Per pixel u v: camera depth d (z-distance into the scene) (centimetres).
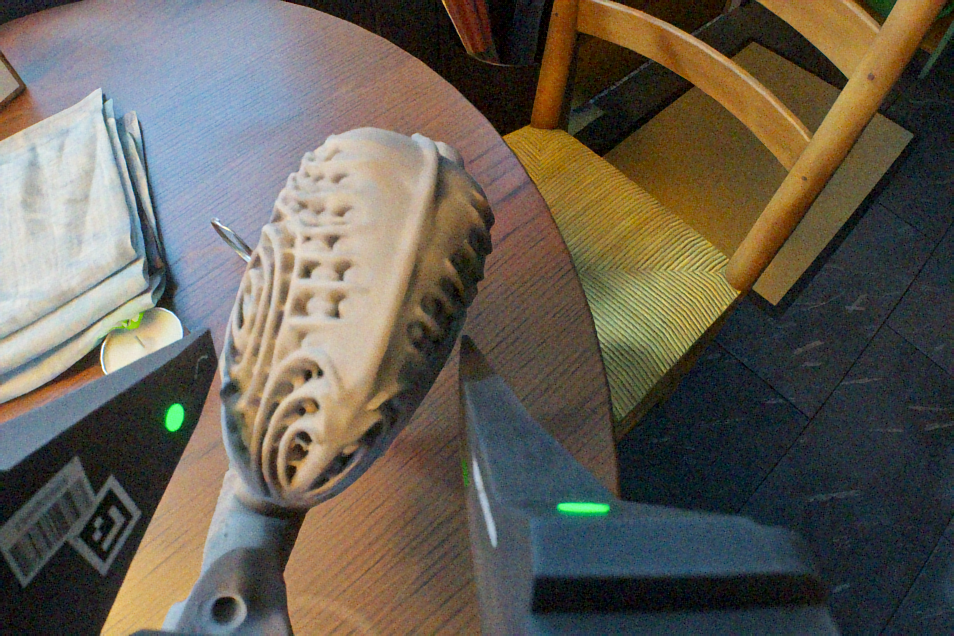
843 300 110.8
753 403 100.6
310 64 34.9
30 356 23.1
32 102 34.7
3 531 7.1
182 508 21.4
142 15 39.2
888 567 85.2
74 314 23.5
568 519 5.1
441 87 33.3
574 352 24.3
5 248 26.1
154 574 20.1
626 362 56.5
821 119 136.8
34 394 23.9
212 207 29.1
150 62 36.0
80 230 26.5
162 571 20.2
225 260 27.3
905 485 91.7
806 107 139.1
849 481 92.7
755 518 90.5
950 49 154.7
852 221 120.6
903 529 88.0
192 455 22.4
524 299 25.7
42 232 26.5
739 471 94.6
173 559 20.4
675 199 124.2
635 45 59.6
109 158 28.7
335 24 37.0
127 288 23.7
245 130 32.0
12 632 7.2
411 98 32.9
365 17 78.0
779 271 114.0
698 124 136.2
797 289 112.1
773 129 51.3
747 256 58.3
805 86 143.4
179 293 26.4
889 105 140.8
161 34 37.6
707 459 95.9
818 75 146.3
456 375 23.9
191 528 21.0
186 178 30.3
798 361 104.5
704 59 54.0
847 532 88.5
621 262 63.7
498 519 7.0
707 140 133.3
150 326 24.0
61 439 8.2
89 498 8.8
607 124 137.7
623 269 63.5
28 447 7.7
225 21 37.9
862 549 86.9
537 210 28.3
